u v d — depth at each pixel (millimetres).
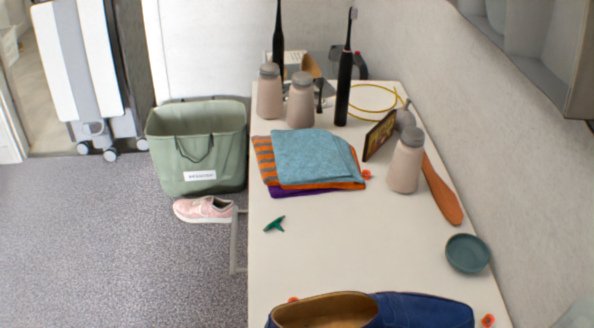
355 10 651
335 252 571
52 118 2118
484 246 556
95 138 1725
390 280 535
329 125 807
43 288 1262
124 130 1805
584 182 358
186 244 1486
